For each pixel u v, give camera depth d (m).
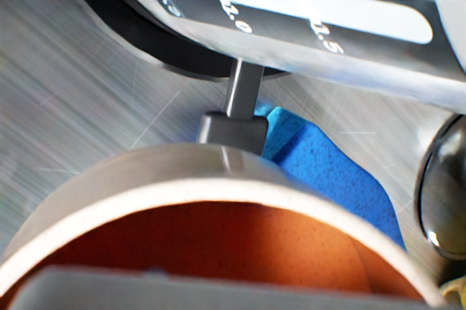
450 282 0.481
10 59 0.329
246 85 0.334
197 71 0.343
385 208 0.408
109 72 0.351
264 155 0.378
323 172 0.383
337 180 0.388
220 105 0.381
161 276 0.071
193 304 0.064
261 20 0.256
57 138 0.348
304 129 0.377
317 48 0.248
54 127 0.346
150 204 0.137
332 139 0.418
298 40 0.251
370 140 0.430
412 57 0.220
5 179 0.342
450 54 0.208
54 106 0.343
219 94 0.379
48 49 0.336
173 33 0.330
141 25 0.332
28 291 0.064
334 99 0.411
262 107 0.392
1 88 0.331
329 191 0.388
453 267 0.486
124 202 0.136
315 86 0.404
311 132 0.375
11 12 0.324
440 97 0.234
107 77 0.351
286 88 0.396
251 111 0.338
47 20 0.332
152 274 0.071
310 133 0.374
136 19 0.331
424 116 0.443
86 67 0.345
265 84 0.390
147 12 0.319
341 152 0.386
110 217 0.136
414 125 0.441
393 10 0.211
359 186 0.396
